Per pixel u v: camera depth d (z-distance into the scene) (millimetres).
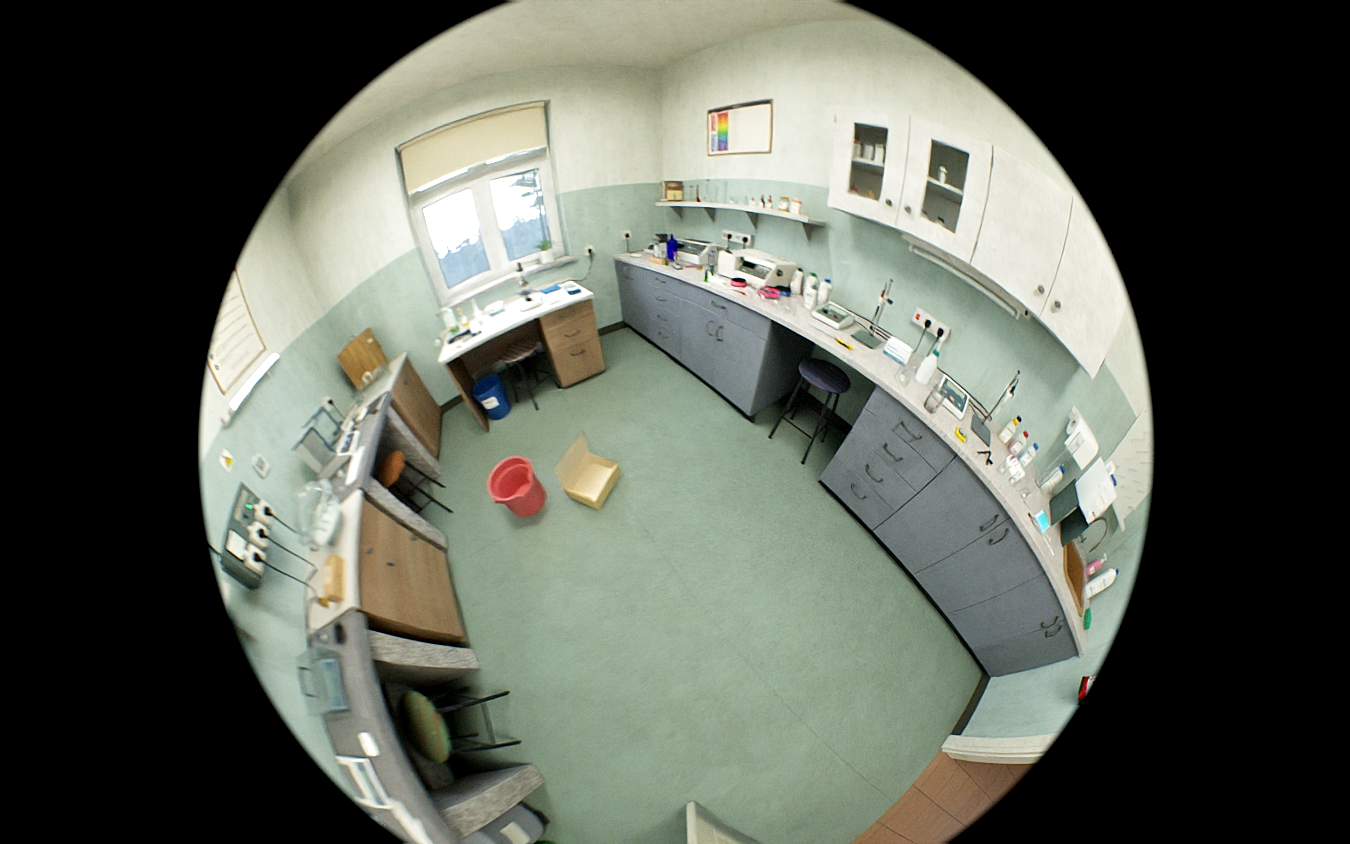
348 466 710
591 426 1907
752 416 1860
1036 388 460
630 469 1670
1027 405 538
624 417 1955
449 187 940
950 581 799
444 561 1146
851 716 696
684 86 818
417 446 1399
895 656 847
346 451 710
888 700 693
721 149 1184
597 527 1429
